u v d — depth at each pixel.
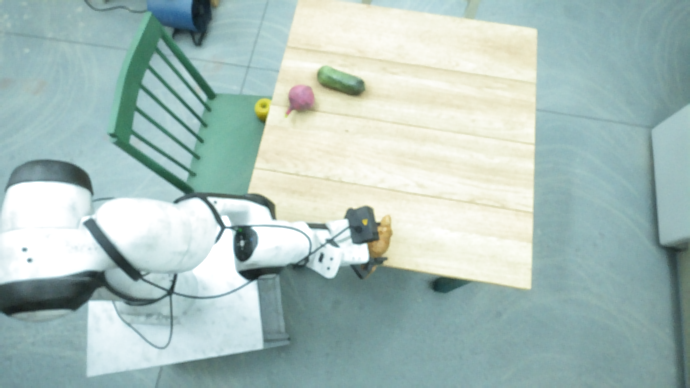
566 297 1.747
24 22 2.203
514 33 1.285
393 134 1.171
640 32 2.193
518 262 1.055
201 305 1.166
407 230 1.082
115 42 2.160
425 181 1.126
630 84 2.087
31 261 0.507
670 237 1.717
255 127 1.494
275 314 1.579
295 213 1.096
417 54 1.258
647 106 2.046
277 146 1.158
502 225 1.087
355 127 1.178
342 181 1.125
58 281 0.516
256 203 0.871
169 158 1.285
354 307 1.732
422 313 1.725
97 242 0.538
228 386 1.632
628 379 1.643
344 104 1.202
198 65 2.114
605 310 1.729
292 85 1.222
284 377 1.644
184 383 1.635
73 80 2.085
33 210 0.526
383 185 1.122
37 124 2.004
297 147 1.157
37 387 1.626
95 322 1.150
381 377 1.645
